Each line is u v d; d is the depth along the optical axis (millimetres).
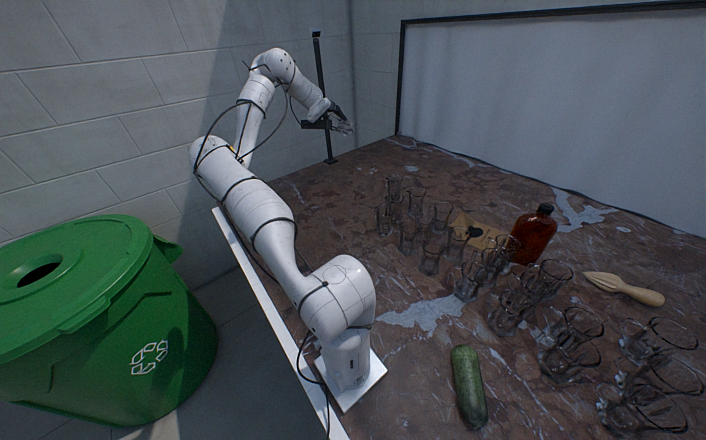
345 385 485
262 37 1336
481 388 466
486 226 867
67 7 909
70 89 1003
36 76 937
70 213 1181
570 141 946
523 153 1095
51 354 734
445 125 1345
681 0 624
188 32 1144
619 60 766
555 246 789
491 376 519
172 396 1178
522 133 1061
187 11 1109
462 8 1084
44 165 1056
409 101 1473
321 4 1443
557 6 860
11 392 745
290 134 1706
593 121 873
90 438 1167
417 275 734
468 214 941
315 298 303
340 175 1244
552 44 869
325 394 512
